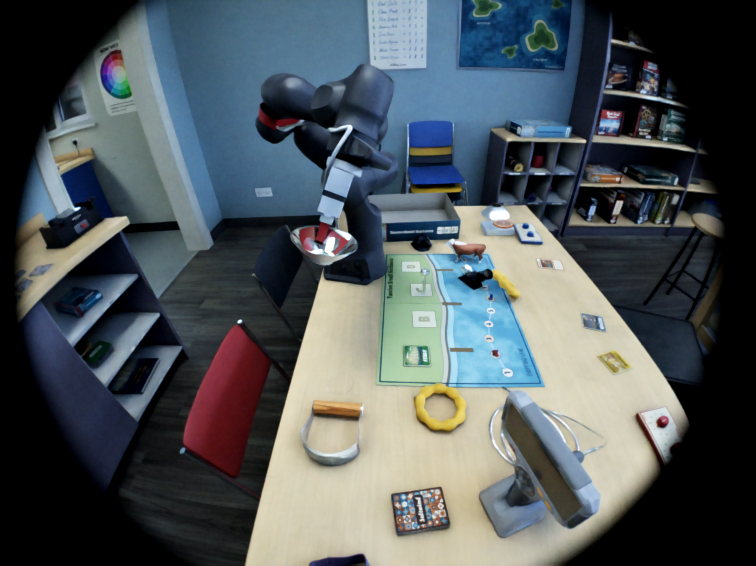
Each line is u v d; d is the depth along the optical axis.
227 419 0.709
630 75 2.134
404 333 0.820
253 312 2.038
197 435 0.607
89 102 2.407
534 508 0.411
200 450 0.599
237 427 0.731
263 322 1.955
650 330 1.171
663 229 2.562
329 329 0.849
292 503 0.500
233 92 2.401
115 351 1.296
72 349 0.973
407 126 2.464
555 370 0.696
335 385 0.702
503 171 2.334
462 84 2.316
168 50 2.125
